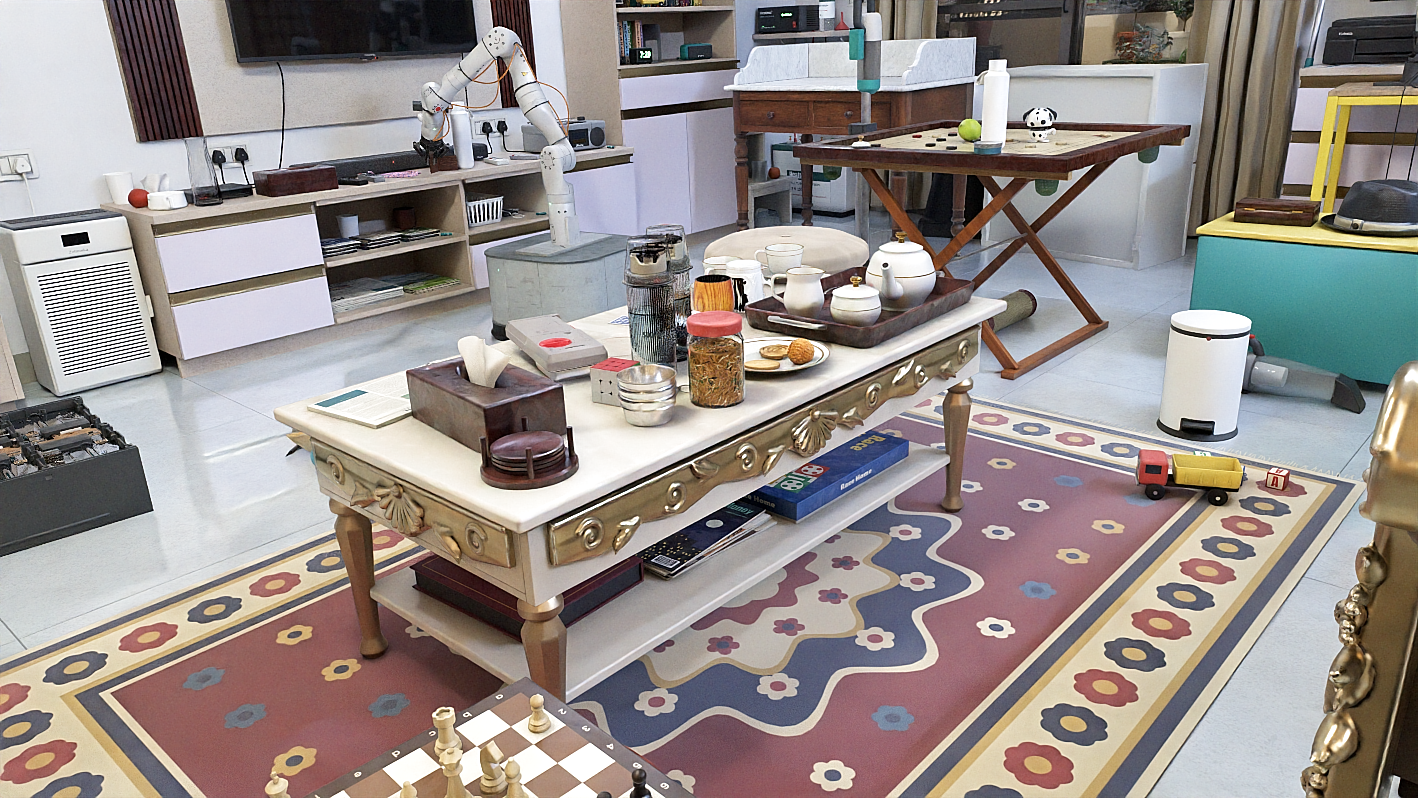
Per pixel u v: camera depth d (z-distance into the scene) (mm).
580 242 3495
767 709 1538
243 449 2642
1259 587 1810
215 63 3460
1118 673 1590
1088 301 3656
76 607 1926
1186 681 1566
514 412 1349
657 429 1421
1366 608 1037
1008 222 4505
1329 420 2527
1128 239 4079
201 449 2655
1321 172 3284
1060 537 2007
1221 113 4165
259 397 3030
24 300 3028
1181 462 2170
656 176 4587
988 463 2352
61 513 2190
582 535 1287
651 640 1496
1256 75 4029
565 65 4535
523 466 1255
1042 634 1696
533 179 4204
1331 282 2649
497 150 4376
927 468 2028
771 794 1369
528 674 1428
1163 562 1902
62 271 3018
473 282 3927
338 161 3668
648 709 1550
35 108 3137
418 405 1475
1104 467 2307
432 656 1708
